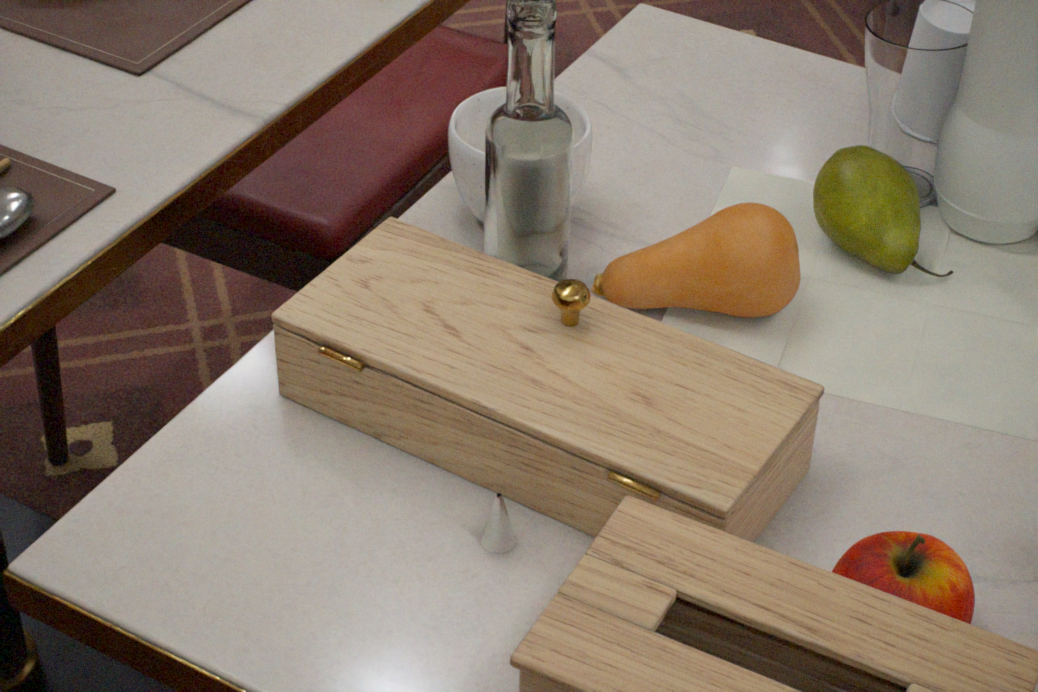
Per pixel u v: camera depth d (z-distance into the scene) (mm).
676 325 1089
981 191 1126
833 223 1120
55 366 1998
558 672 788
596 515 938
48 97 1277
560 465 933
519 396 947
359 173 1716
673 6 2947
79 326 2279
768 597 825
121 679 1812
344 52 1333
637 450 916
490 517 933
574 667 791
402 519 958
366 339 981
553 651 798
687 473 904
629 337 987
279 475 982
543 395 948
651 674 788
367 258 1038
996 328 1092
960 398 1041
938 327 1092
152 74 1304
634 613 816
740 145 1244
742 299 1061
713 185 1206
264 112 1267
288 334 998
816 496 977
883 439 1013
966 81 1110
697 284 1067
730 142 1247
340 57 1327
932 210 1187
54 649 1841
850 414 1029
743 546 850
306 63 1319
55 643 1847
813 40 2869
